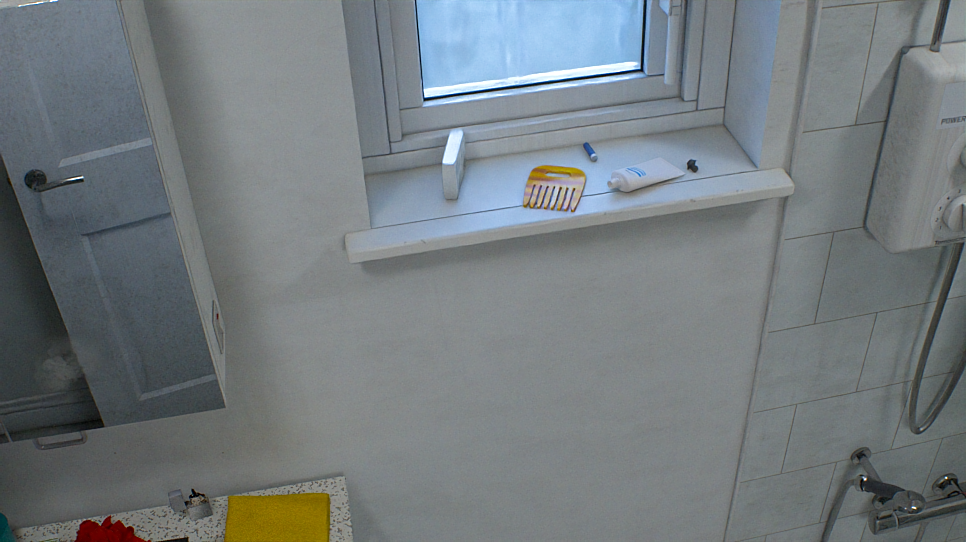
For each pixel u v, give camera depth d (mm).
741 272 1647
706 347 1738
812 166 1531
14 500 1640
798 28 1387
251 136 1325
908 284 1735
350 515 1658
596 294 1613
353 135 1355
